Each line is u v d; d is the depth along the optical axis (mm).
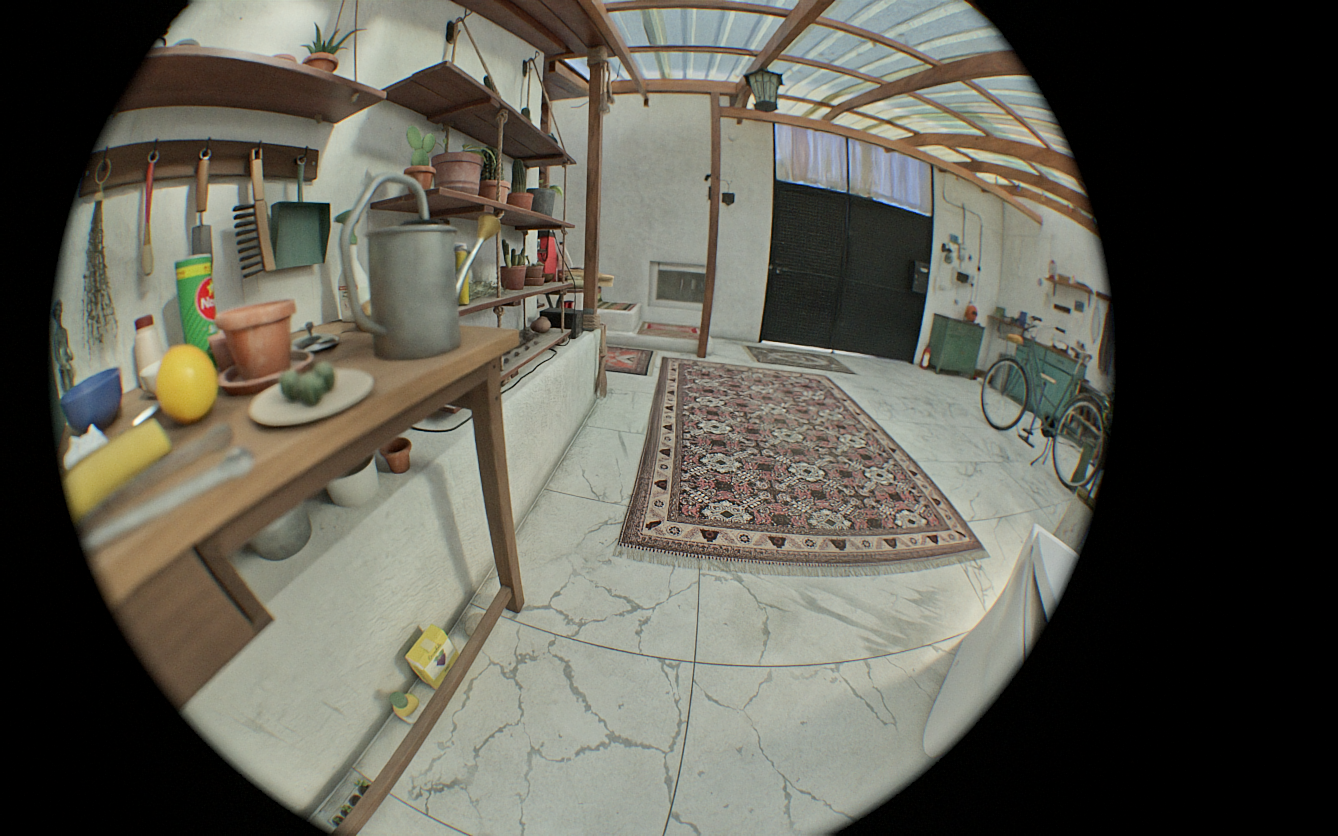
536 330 1575
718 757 353
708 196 2758
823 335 3681
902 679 353
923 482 1125
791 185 3266
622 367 2861
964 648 283
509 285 1215
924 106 1284
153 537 70
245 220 402
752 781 268
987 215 2177
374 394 289
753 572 884
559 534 1091
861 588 712
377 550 480
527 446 1130
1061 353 1031
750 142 3237
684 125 3407
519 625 736
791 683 493
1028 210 1294
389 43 561
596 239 1774
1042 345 1380
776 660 572
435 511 651
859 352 3553
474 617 709
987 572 489
